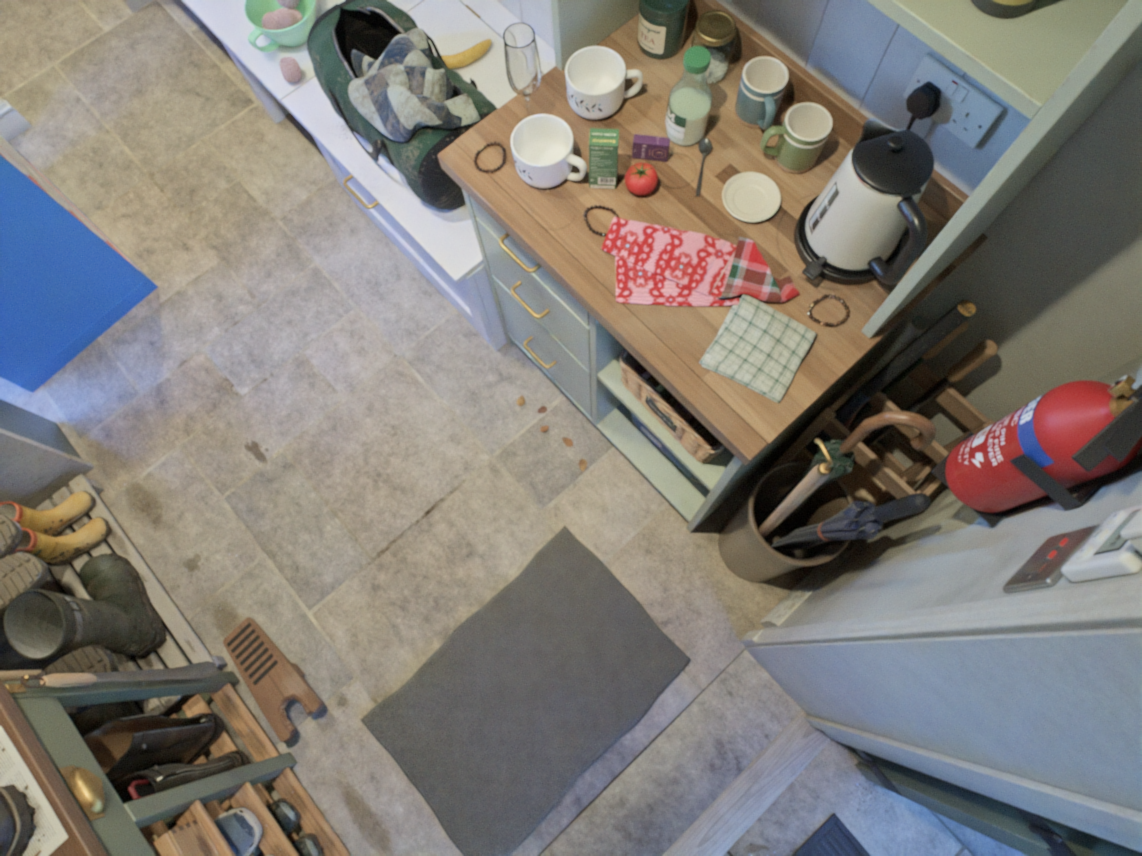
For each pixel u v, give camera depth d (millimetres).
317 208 2381
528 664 1919
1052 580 701
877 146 1058
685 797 1818
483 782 1838
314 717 1906
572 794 1829
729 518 1991
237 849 1511
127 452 2147
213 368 2220
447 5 1994
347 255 2324
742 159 1321
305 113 1900
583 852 1789
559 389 2160
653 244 1258
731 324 1211
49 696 1265
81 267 2060
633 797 1822
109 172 2453
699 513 1780
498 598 1968
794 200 1291
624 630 1935
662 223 1287
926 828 1779
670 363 1205
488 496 2069
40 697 1238
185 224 2380
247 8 1895
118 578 1885
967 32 746
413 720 1886
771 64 1283
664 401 1489
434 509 2063
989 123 1085
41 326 2088
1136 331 1155
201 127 2497
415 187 1673
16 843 1024
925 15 754
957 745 1041
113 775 1456
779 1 1246
